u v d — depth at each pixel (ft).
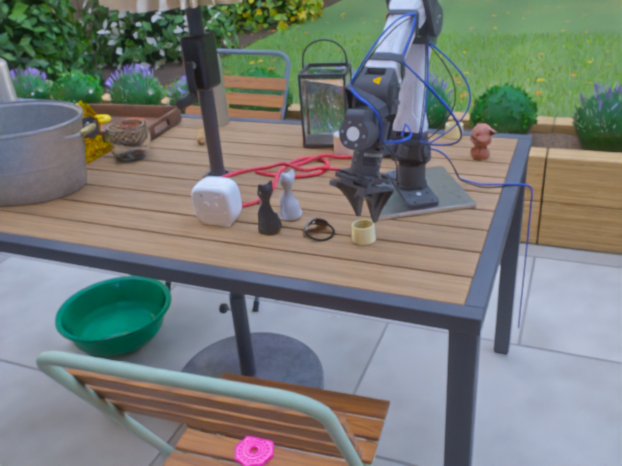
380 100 3.772
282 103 7.638
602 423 5.858
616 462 5.461
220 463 3.845
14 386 6.897
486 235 4.208
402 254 4.060
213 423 3.201
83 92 11.400
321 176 5.275
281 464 3.806
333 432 2.547
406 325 7.377
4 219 4.952
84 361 2.658
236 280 3.933
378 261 4.004
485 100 8.754
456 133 5.791
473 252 4.045
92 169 5.799
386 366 6.763
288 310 7.802
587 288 7.773
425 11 4.111
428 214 4.525
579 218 8.373
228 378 4.524
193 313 7.887
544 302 7.580
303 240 4.315
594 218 8.298
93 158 5.969
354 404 4.207
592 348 6.789
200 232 4.526
